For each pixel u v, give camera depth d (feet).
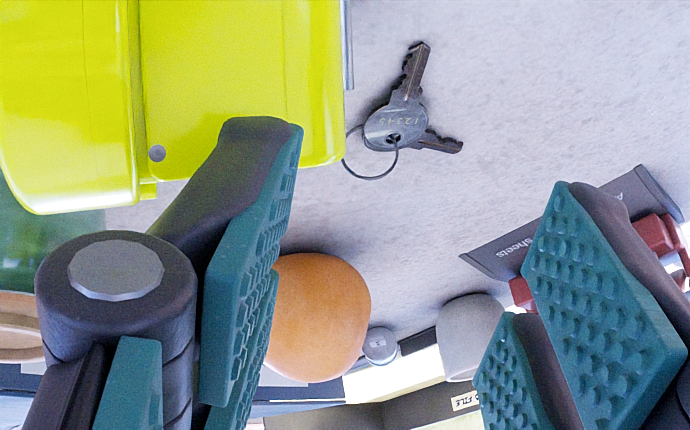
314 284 0.882
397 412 2.654
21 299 0.493
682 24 0.599
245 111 0.353
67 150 0.291
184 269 0.175
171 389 0.172
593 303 0.254
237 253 0.194
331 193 0.826
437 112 0.691
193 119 0.342
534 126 0.755
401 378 2.183
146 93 0.328
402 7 0.527
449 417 2.428
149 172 0.345
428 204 0.911
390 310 1.396
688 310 0.218
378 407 2.729
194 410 0.248
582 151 0.840
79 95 0.276
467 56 0.606
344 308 0.879
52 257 0.164
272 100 0.357
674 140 0.858
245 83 0.349
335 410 2.540
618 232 0.267
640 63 0.659
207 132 0.346
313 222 0.899
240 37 0.343
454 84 0.647
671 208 1.044
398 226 0.966
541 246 0.322
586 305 0.257
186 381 0.181
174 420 0.183
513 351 0.337
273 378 1.189
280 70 0.356
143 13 0.319
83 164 0.302
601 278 0.250
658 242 0.981
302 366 0.879
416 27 0.554
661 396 0.220
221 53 0.340
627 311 0.224
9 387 0.814
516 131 0.759
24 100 0.266
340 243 0.987
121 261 0.169
